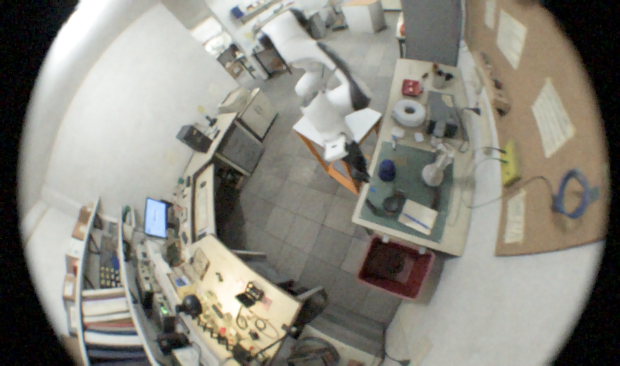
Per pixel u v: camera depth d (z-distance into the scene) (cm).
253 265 146.2
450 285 47.5
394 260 88.3
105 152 87.3
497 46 20.6
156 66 109.2
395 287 68.6
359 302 129.0
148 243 100.8
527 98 14.5
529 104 14.3
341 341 76.7
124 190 118.6
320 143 100.9
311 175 197.5
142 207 144.1
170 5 86.3
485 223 38.1
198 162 178.3
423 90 80.8
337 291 140.4
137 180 133.6
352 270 143.3
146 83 108.2
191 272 120.8
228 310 93.4
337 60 39.7
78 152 51.9
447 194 59.0
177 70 136.0
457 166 60.6
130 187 125.9
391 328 94.6
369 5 214.2
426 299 65.0
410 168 69.8
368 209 71.3
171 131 161.1
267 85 329.7
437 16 55.1
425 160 68.0
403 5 61.1
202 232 143.9
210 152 172.6
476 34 33.0
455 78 74.0
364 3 219.7
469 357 13.7
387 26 277.2
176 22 96.8
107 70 54.1
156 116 136.5
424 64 87.5
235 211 225.3
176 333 52.7
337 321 103.4
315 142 104.1
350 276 141.8
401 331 70.3
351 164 53.1
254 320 84.4
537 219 12.6
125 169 116.3
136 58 80.8
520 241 16.7
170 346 41.4
